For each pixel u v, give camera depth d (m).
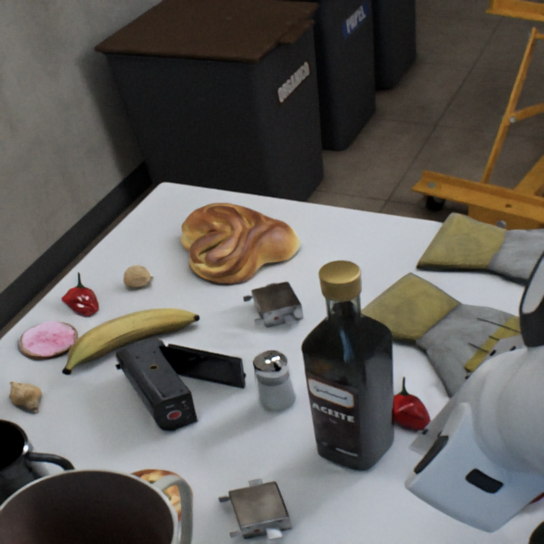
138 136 2.297
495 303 1.001
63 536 0.686
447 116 2.687
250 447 0.880
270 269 1.123
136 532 0.691
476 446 0.463
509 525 0.739
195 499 0.832
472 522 0.463
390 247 1.122
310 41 2.180
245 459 0.867
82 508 0.682
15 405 0.981
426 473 0.469
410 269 1.079
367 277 1.080
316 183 2.450
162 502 0.630
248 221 1.155
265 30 2.044
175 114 2.175
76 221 2.331
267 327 1.032
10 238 2.114
